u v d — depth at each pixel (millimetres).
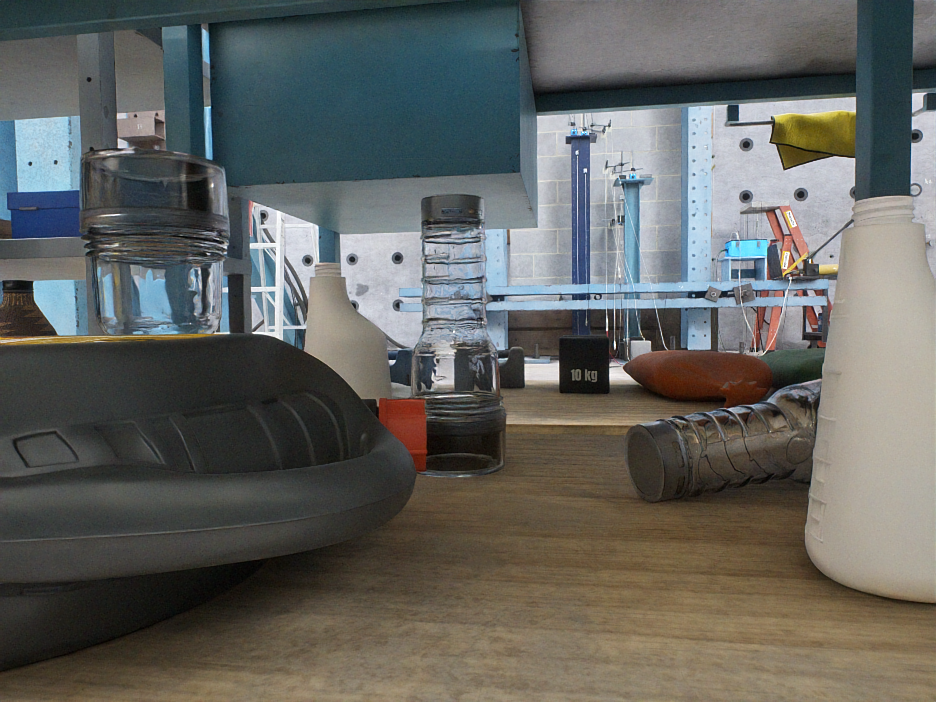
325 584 346
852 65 1326
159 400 287
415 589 338
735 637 283
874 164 685
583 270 5101
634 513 464
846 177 6222
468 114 946
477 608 315
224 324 4673
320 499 252
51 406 259
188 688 250
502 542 407
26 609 256
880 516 310
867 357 316
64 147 3162
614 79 1387
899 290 314
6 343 311
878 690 242
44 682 255
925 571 301
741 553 383
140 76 1217
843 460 324
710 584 340
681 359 1126
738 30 1156
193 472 270
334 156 980
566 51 1237
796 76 1383
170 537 233
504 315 5433
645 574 354
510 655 271
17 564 226
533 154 1326
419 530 433
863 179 702
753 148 6336
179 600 301
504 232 5401
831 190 6247
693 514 460
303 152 987
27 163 3196
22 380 255
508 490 530
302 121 985
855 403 320
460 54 944
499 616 306
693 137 4857
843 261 334
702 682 249
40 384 258
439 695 243
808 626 293
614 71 1342
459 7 941
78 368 267
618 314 5302
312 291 649
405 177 965
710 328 4901
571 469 600
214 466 279
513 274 5510
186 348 305
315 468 259
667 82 1409
